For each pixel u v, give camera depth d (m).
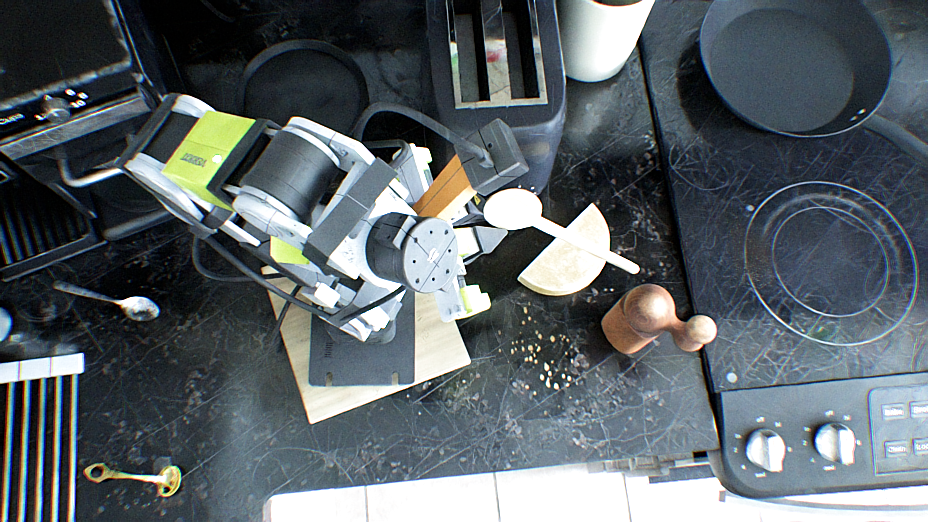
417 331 0.932
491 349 0.941
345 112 1.021
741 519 1.757
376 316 0.783
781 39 1.081
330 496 1.565
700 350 0.954
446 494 1.756
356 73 1.037
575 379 0.933
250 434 0.902
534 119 0.831
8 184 0.946
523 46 0.935
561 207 1.004
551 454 0.904
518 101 0.836
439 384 0.926
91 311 0.943
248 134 0.576
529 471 1.777
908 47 1.088
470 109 0.832
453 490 1.760
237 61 1.059
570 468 1.782
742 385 0.930
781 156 1.029
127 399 0.911
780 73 1.064
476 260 0.977
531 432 0.911
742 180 1.016
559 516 1.748
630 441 0.911
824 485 0.930
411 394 0.921
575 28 0.963
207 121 0.616
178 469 0.877
